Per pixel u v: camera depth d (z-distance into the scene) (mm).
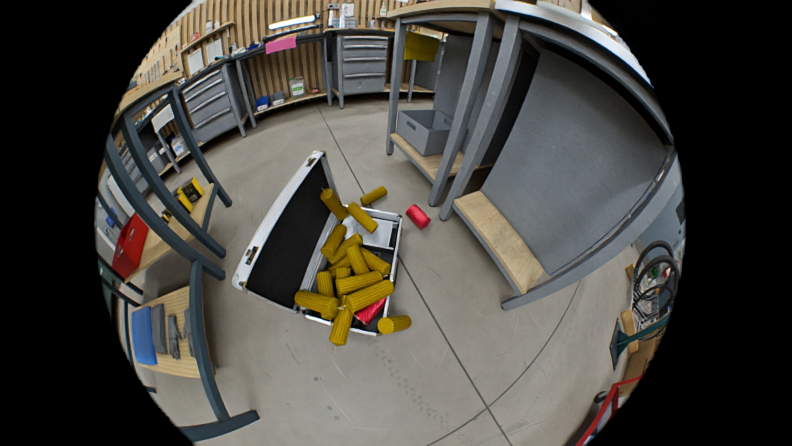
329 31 906
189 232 427
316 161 476
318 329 512
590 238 310
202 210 500
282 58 1226
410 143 910
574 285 630
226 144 1275
